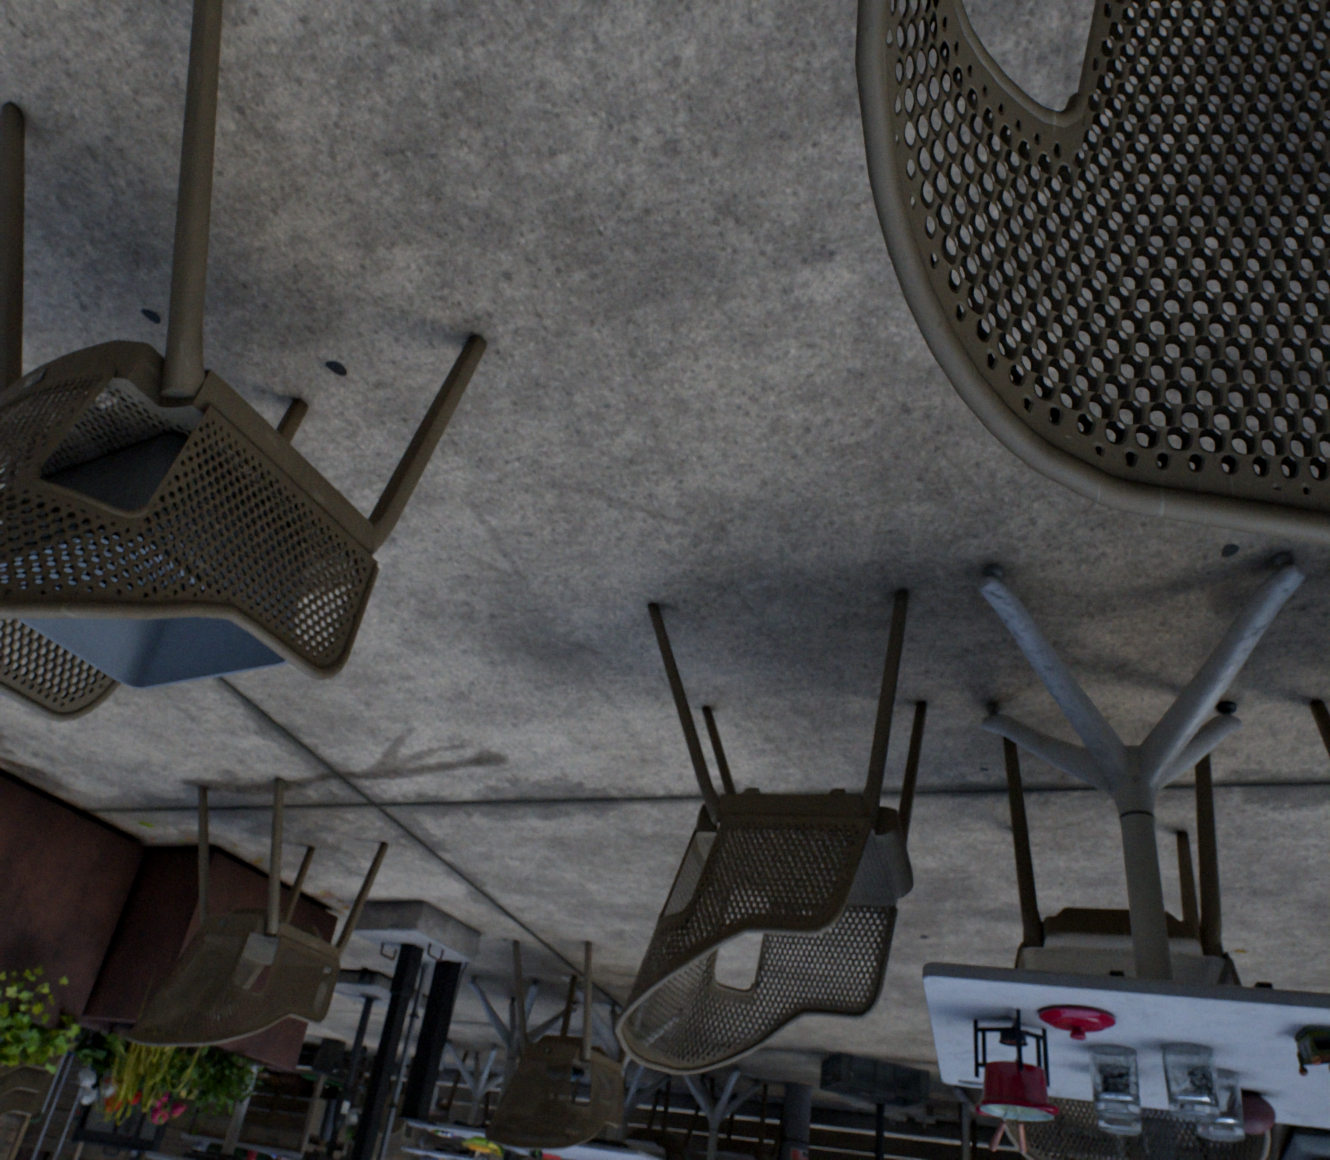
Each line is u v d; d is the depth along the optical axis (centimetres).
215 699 302.2
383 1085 443.9
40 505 95.5
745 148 128.1
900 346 150.3
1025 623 186.6
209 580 116.2
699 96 123.4
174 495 104.5
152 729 331.3
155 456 115.0
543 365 165.5
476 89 127.4
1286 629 191.7
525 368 166.7
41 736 354.3
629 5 115.8
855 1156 743.5
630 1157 481.9
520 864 387.8
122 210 152.8
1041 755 210.6
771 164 129.3
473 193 140.2
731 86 121.8
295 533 122.2
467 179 138.5
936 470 171.0
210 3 118.7
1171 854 284.8
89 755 362.9
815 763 272.7
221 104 135.1
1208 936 210.6
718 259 142.7
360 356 170.6
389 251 151.0
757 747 270.3
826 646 222.8
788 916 171.1
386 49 124.9
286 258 155.4
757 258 141.5
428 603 235.1
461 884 423.3
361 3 120.7
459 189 140.0
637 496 189.8
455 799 340.2
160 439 117.2
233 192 146.7
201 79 117.2
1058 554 184.1
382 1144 491.3
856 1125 752.5
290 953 345.4
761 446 173.1
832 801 185.5
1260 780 241.5
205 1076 421.4
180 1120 1035.5
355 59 126.7
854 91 119.8
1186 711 180.5
